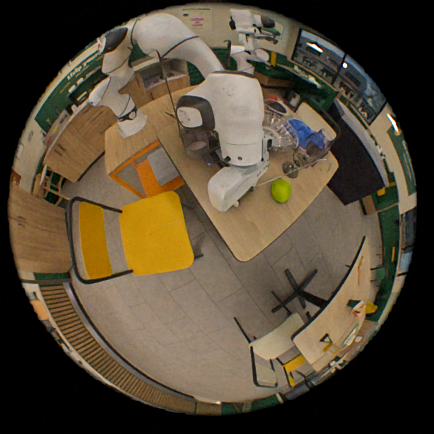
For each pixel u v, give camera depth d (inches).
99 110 27.69
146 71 34.64
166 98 24.36
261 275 40.31
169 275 40.31
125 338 29.89
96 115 28.52
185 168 16.49
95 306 33.23
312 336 9.65
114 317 33.27
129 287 38.33
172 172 38.28
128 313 35.00
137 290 38.27
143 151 21.10
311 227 43.93
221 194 10.13
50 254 18.88
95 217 17.89
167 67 39.03
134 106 16.62
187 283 39.79
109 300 35.66
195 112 7.07
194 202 46.11
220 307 37.64
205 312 37.10
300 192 15.87
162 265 24.29
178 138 17.73
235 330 34.77
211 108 6.62
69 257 33.04
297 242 42.72
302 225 44.18
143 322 34.47
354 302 8.26
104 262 16.84
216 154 12.11
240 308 37.41
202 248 42.63
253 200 15.55
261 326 34.78
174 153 17.07
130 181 48.21
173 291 38.93
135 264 24.14
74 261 9.93
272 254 41.97
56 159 23.09
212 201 11.75
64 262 27.47
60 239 30.74
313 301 24.80
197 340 33.31
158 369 23.70
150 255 24.85
